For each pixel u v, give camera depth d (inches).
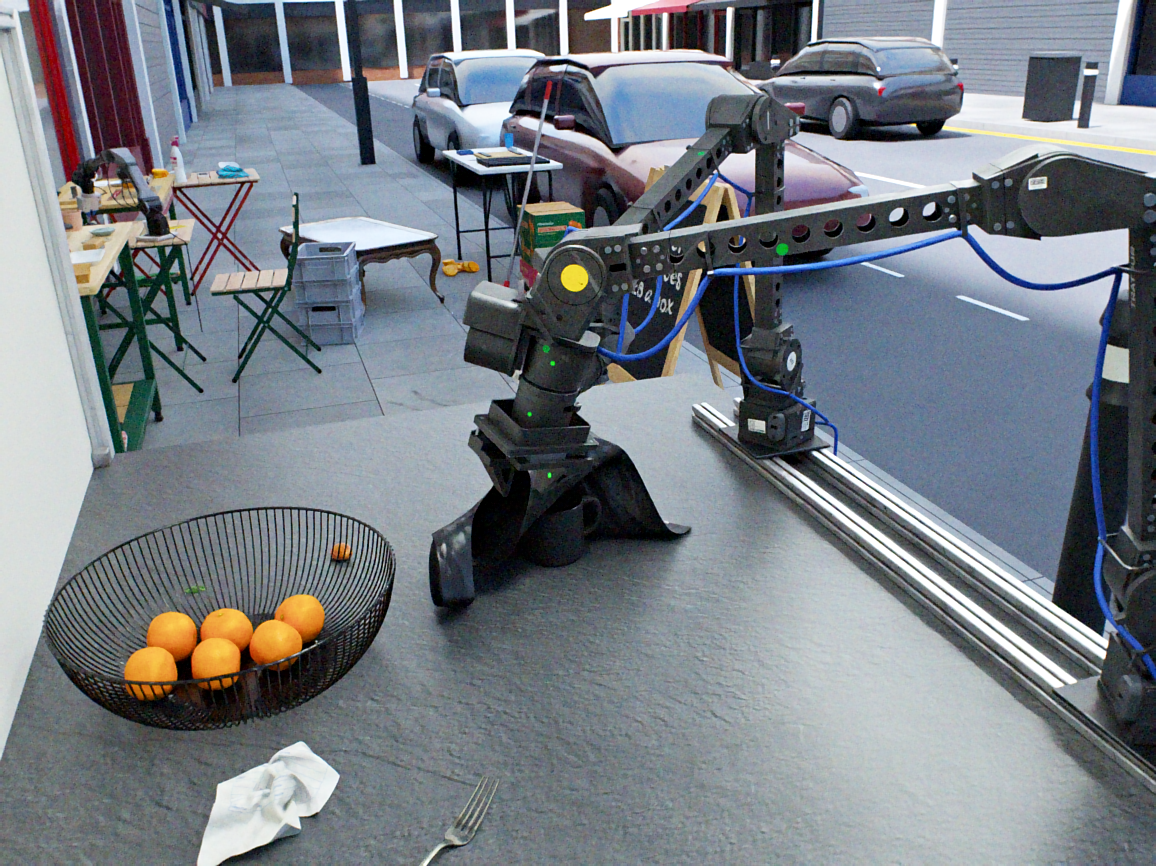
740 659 44.75
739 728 40.31
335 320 203.70
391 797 37.22
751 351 61.37
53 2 238.20
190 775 38.65
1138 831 34.34
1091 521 84.64
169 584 52.59
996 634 43.82
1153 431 33.29
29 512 49.85
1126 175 29.41
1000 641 43.31
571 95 301.96
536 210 222.11
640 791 37.13
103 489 64.30
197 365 195.03
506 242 301.92
